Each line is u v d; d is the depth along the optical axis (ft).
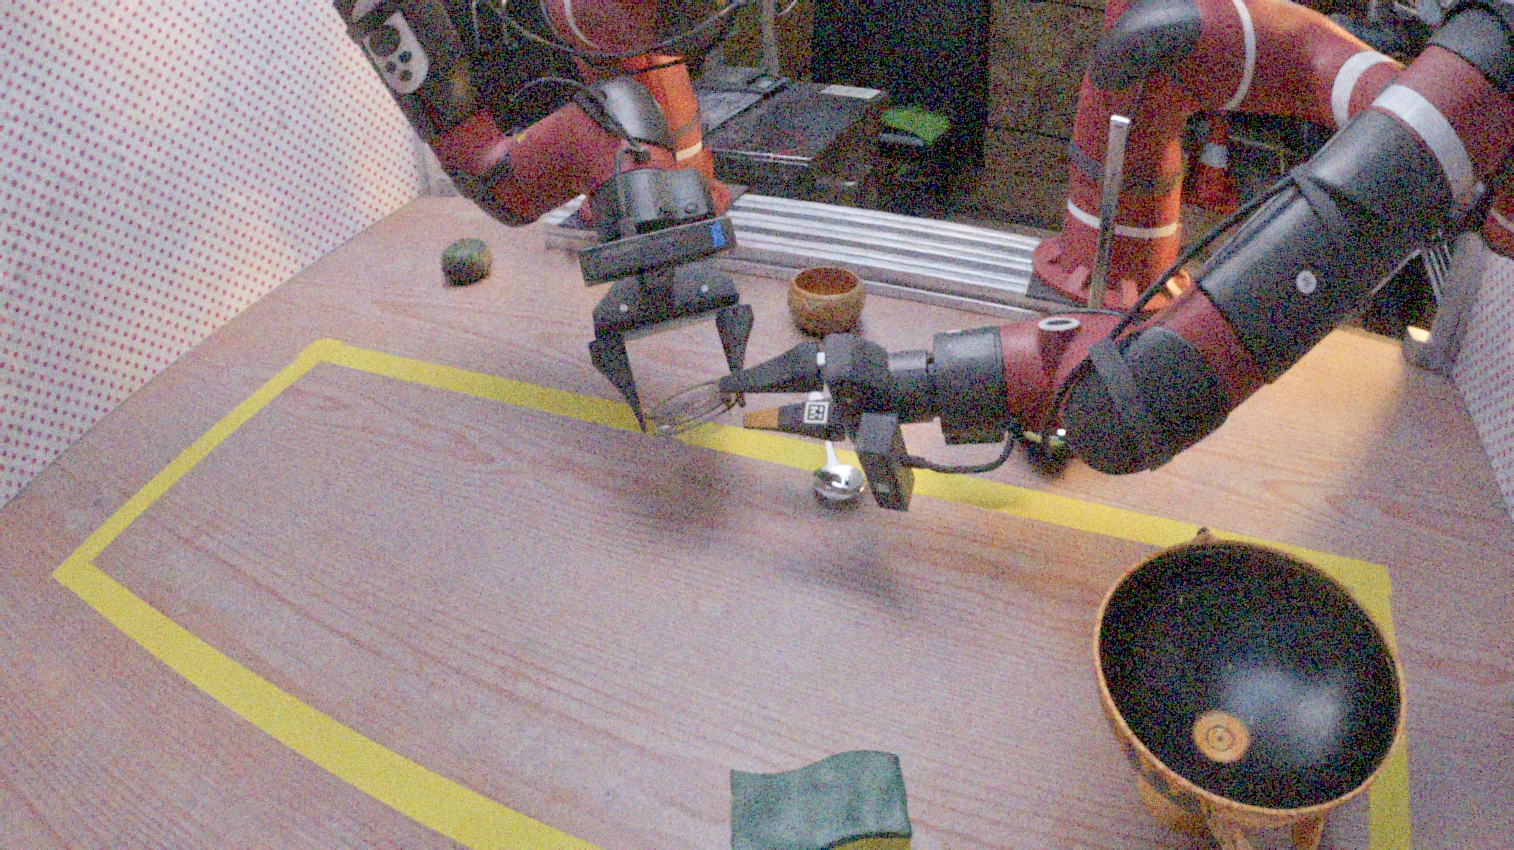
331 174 4.099
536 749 1.924
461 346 3.382
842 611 2.263
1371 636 1.562
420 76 2.442
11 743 1.733
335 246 4.265
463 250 3.747
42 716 1.834
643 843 1.733
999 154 12.711
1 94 2.156
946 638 2.177
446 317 3.583
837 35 10.473
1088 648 2.123
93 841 1.553
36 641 2.060
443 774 1.855
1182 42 2.466
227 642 2.138
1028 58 11.692
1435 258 5.803
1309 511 2.486
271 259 3.859
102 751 1.780
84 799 1.647
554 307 3.607
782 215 4.045
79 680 1.963
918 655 2.137
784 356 2.247
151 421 3.042
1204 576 1.815
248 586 2.319
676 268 2.485
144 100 2.869
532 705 2.027
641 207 2.460
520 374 3.200
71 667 1.998
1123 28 2.589
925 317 3.469
